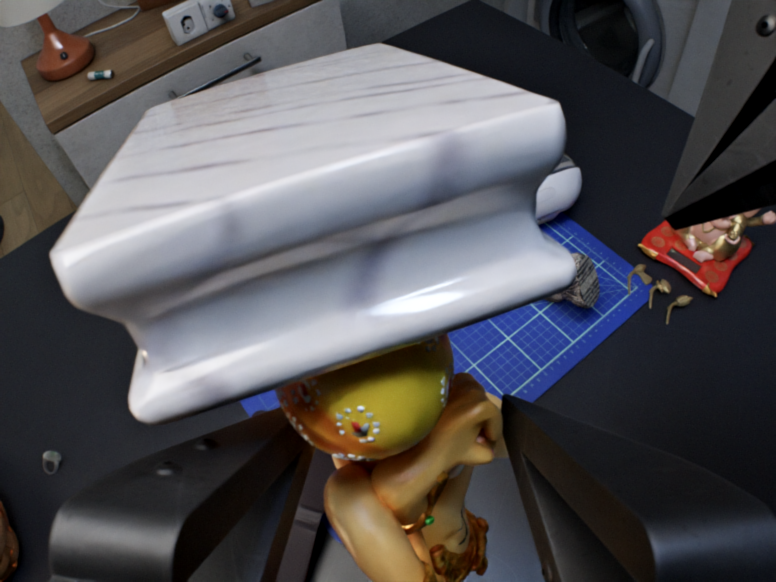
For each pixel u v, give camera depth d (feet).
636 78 4.696
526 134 0.254
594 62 2.801
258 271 0.261
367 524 0.414
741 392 1.741
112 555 0.219
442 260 0.289
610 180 2.319
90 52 3.010
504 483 1.667
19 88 3.340
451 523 0.591
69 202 6.532
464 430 0.425
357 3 4.596
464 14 3.165
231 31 3.075
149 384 0.274
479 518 0.683
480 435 0.459
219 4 2.967
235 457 0.308
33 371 2.045
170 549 0.219
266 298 0.275
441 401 0.356
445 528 0.587
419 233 0.277
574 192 2.039
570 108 2.602
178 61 2.998
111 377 2.000
